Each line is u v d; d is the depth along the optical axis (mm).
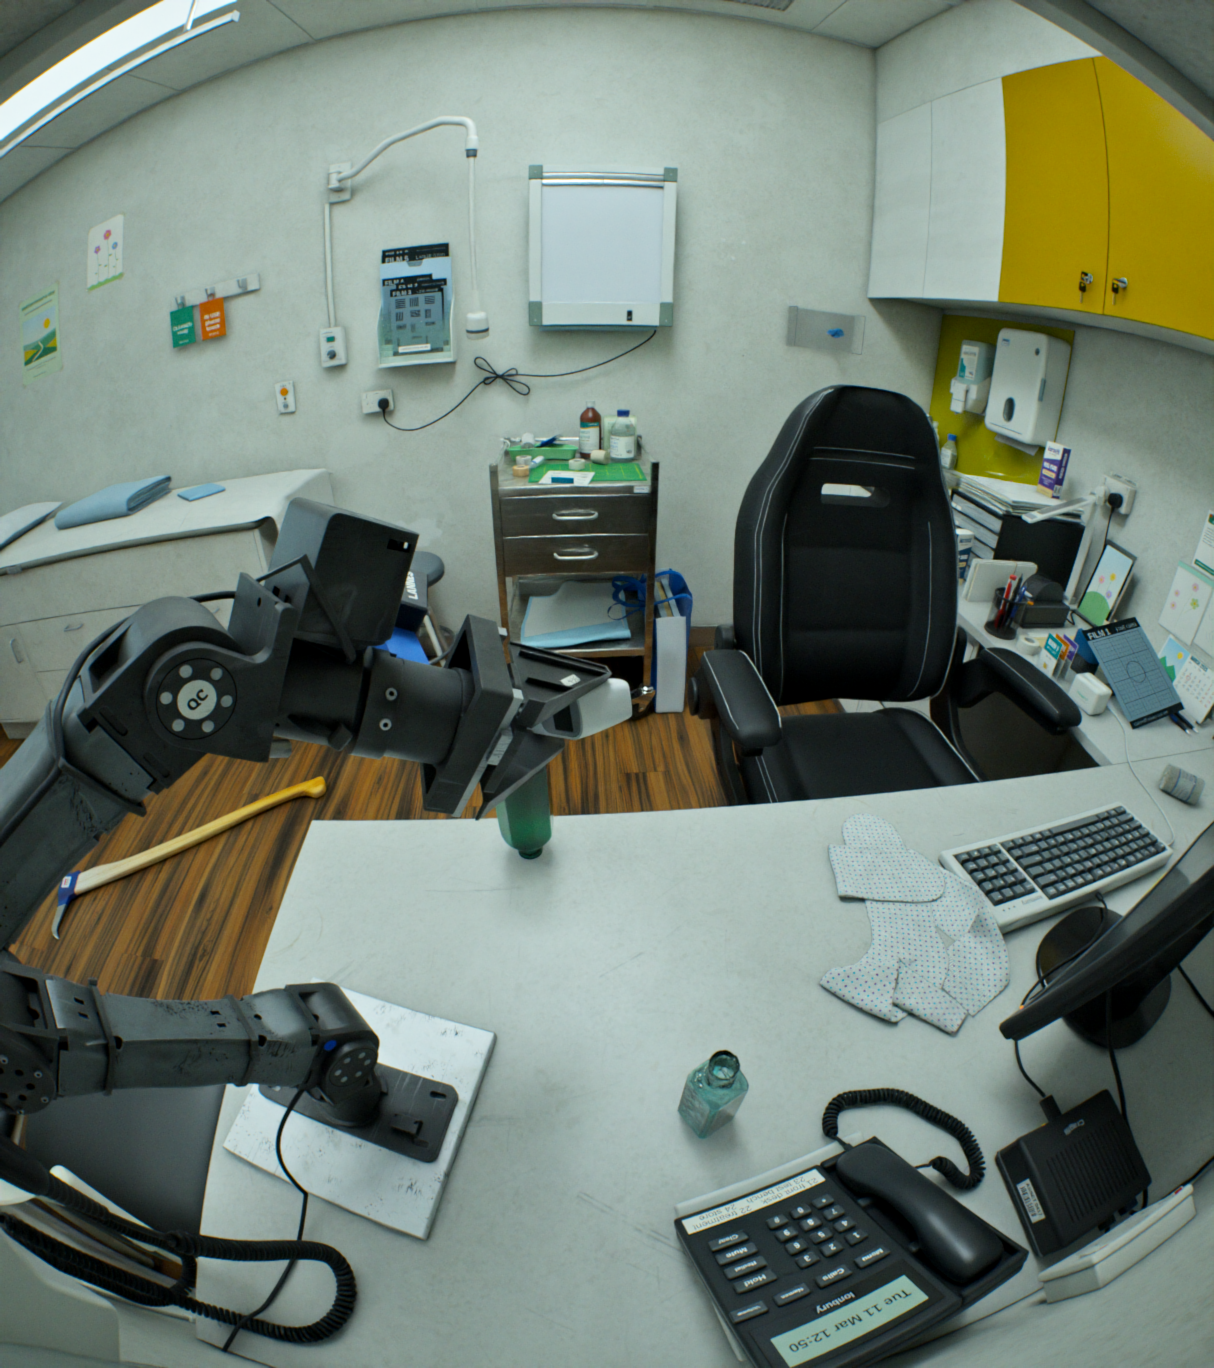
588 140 1508
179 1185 487
